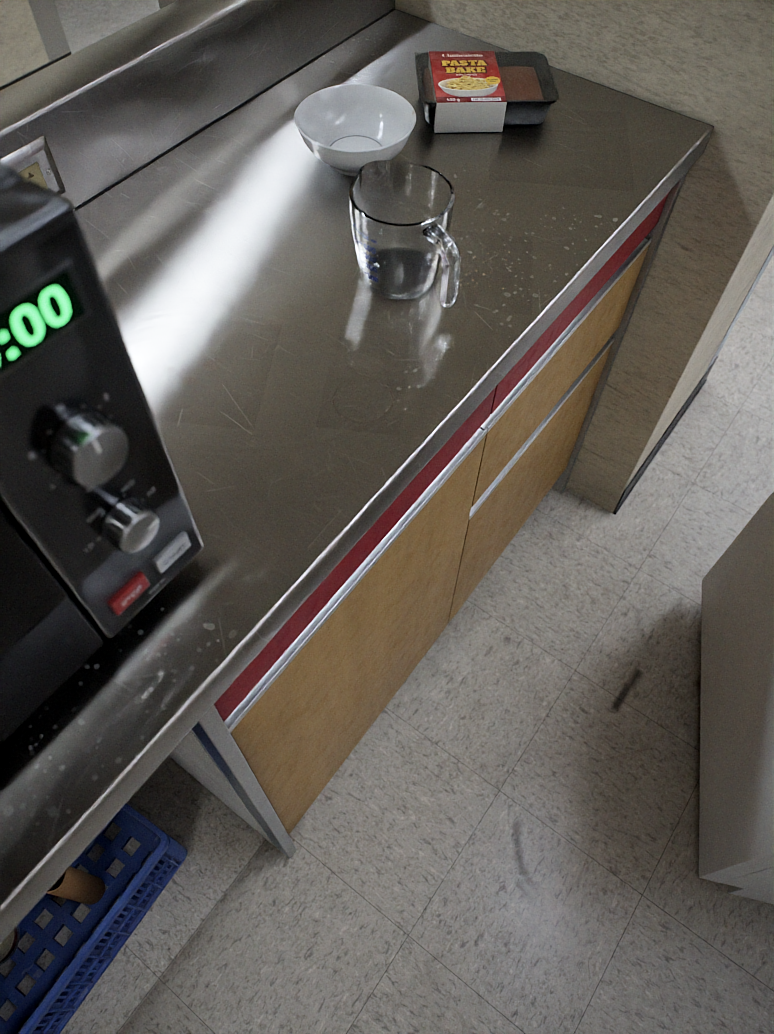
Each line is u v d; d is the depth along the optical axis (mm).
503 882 1348
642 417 1511
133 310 825
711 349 1654
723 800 1259
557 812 1414
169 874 1324
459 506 1068
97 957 1189
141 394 467
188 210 922
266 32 1022
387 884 1343
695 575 1696
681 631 1621
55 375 402
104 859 1346
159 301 834
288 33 1055
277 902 1324
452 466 949
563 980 1268
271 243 891
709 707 1413
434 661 1574
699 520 1777
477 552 1364
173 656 608
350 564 801
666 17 992
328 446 727
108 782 553
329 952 1284
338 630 893
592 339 1223
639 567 1705
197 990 1251
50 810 542
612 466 1667
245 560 657
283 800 1119
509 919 1316
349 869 1355
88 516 486
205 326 813
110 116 892
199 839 1378
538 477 1483
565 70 1122
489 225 917
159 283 850
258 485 701
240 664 629
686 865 1368
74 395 421
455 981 1264
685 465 1865
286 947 1287
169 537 581
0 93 839
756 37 946
